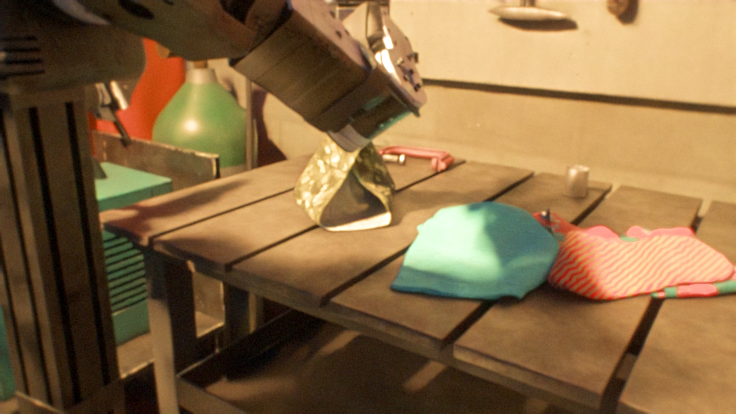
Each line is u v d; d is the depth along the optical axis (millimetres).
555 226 802
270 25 396
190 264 829
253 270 684
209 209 883
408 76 526
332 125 482
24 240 472
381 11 554
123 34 445
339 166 833
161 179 1185
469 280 654
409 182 1041
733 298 641
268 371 1012
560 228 798
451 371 1023
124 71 450
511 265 685
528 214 746
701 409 460
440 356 625
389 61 491
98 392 534
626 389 482
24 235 471
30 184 446
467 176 1086
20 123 432
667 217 891
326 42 419
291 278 666
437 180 1057
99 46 427
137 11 366
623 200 967
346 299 621
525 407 935
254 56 412
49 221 474
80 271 498
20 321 497
